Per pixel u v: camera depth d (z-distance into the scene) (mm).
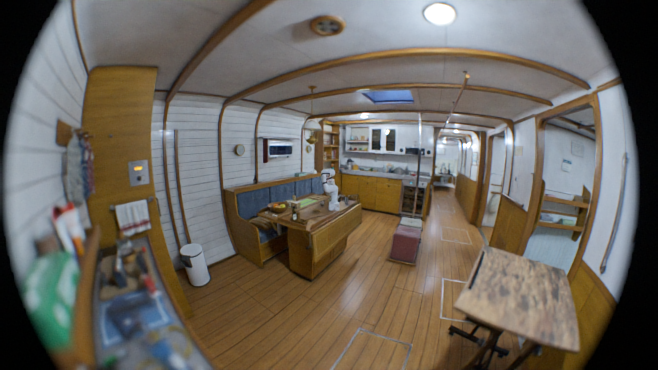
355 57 1011
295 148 3462
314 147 3962
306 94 1985
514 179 1540
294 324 1299
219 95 1726
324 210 2146
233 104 2069
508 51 449
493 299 446
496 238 1888
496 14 274
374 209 4239
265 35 764
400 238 2175
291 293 1697
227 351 915
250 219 2472
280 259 2321
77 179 292
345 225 2115
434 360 786
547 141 957
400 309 1411
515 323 279
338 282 1891
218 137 2126
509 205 1631
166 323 360
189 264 1457
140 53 533
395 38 748
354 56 1013
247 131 2511
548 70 314
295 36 803
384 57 944
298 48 943
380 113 2864
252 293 1636
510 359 426
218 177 2219
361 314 1410
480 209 2925
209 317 1206
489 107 1411
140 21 309
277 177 3162
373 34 747
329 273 2058
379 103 2245
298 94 1980
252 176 2707
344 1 510
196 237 1955
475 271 639
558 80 315
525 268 526
